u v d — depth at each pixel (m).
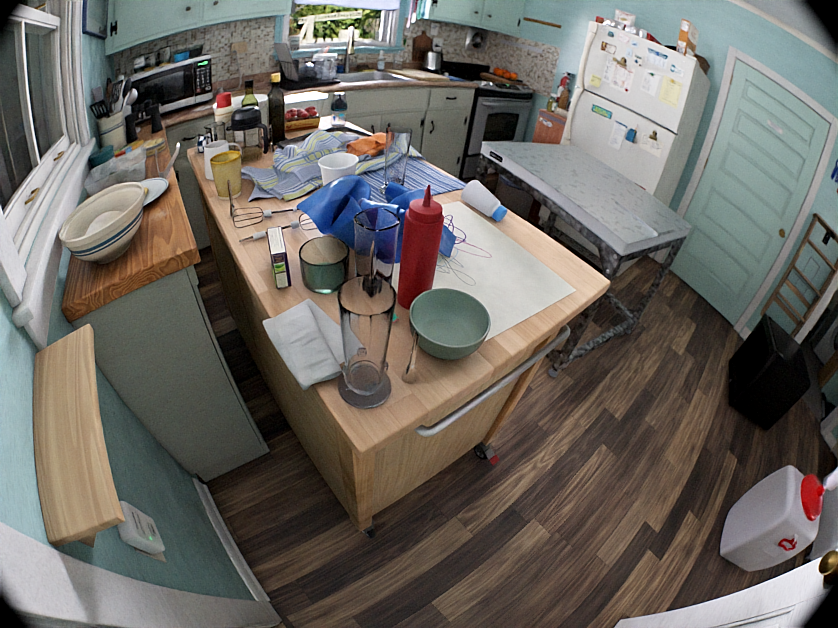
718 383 1.738
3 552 0.071
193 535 0.686
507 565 1.040
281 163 0.876
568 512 1.195
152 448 0.767
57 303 0.445
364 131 1.249
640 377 1.729
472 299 0.551
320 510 1.135
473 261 0.720
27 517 0.139
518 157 1.559
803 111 0.964
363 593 0.933
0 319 0.217
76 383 0.299
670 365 1.814
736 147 1.662
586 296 0.689
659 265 2.635
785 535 0.607
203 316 0.749
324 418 0.642
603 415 1.541
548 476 1.311
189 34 1.463
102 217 0.533
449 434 0.916
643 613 0.818
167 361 0.736
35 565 0.102
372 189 0.893
